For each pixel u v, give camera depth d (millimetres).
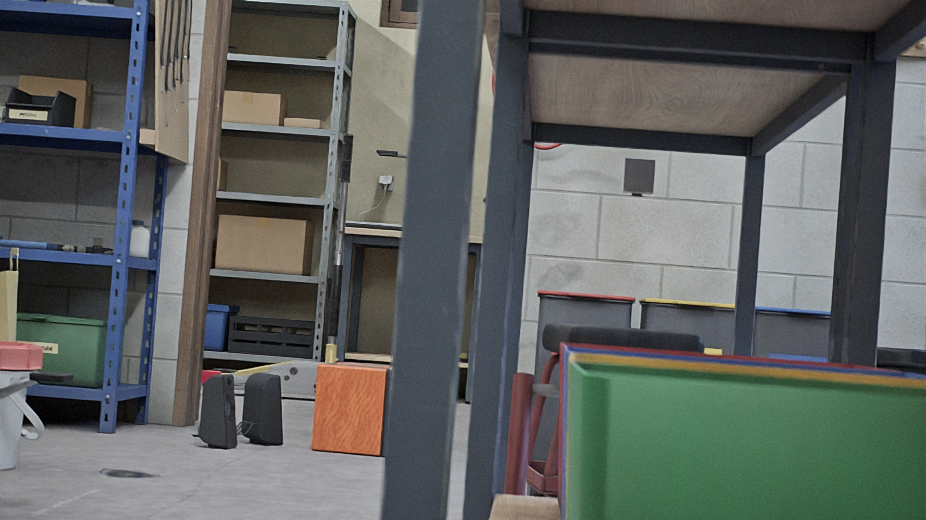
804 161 5374
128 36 5475
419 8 1093
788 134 3307
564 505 1775
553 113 3609
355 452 4919
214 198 5651
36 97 5290
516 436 2689
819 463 1126
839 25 2340
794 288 5363
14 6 5050
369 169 8603
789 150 5377
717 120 3515
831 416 1125
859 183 2357
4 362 3816
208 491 3760
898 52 2274
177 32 5221
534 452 4973
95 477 3864
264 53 8645
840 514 1126
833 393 1124
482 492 2368
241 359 8206
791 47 2374
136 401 5447
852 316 2352
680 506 1129
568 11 2390
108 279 5463
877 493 1125
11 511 3206
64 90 5330
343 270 8029
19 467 3949
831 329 2489
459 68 1090
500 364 2372
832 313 2491
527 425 2698
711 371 1412
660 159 5394
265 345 8248
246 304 8611
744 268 3762
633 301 5385
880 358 5026
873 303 2351
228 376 4822
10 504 3303
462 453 5248
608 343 3311
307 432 5606
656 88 3105
